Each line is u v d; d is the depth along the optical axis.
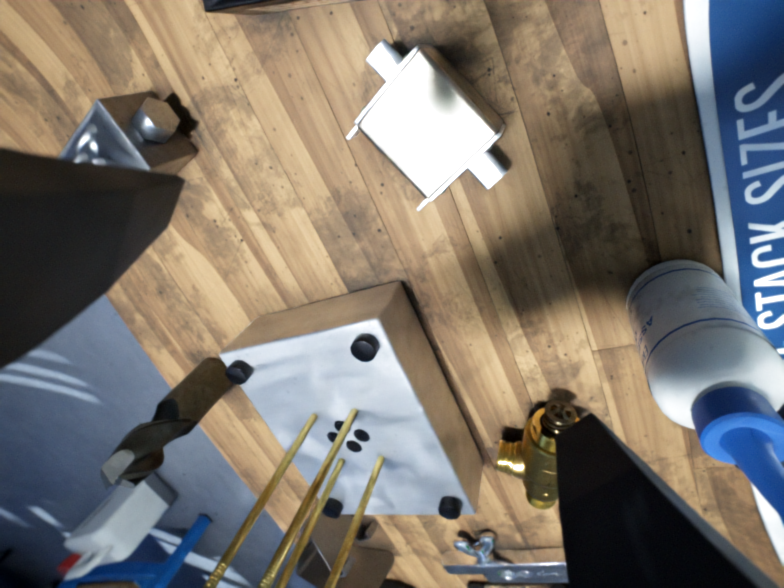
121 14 0.228
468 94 0.178
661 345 0.168
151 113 0.223
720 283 0.187
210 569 2.888
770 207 0.184
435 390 0.266
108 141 0.222
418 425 0.251
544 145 0.202
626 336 0.237
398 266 0.256
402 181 0.230
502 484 0.322
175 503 2.499
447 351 0.276
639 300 0.203
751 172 0.180
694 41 0.165
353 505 0.311
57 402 2.330
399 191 0.233
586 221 0.213
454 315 0.262
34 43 0.253
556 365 0.258
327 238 0.261
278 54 0.216
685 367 0.154
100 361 1.976
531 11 0.178
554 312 0.242
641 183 0.198
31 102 0.275
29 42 0.253
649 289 0.200
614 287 0.225
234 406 0.369
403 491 0.286
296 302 0.292
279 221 0.264
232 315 0.316
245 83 0.228
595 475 0.076
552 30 0.179
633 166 0.195
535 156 0.206
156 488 2.321
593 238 0.216
